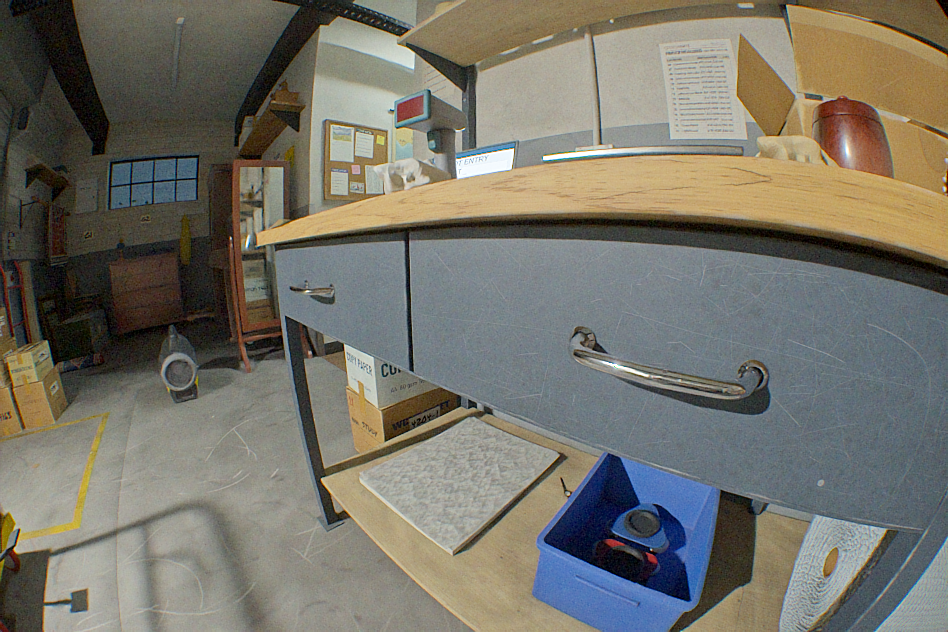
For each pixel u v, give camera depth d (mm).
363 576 748
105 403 1419
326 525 920
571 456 1004
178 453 1148
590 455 1001
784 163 98
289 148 2500
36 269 1607
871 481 85
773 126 367
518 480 874
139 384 1779
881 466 81
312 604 630
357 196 2546
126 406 1447
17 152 851
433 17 727
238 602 573
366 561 802
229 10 1566
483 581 574
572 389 244
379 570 774
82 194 2316
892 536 118
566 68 831
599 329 222
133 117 2595
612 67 735
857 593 81
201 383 1921
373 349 444
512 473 906
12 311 1115
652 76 667
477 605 516
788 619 267
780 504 139
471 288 300
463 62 1001
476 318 302
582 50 777
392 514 769
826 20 122
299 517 941
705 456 176
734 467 161
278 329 2675
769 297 139
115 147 2590
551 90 887
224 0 1417
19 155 901
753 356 150
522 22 734
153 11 1111
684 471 187
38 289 1662
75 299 2334
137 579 495
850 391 103
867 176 65
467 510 764
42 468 663
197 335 3149
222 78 2632
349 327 486
